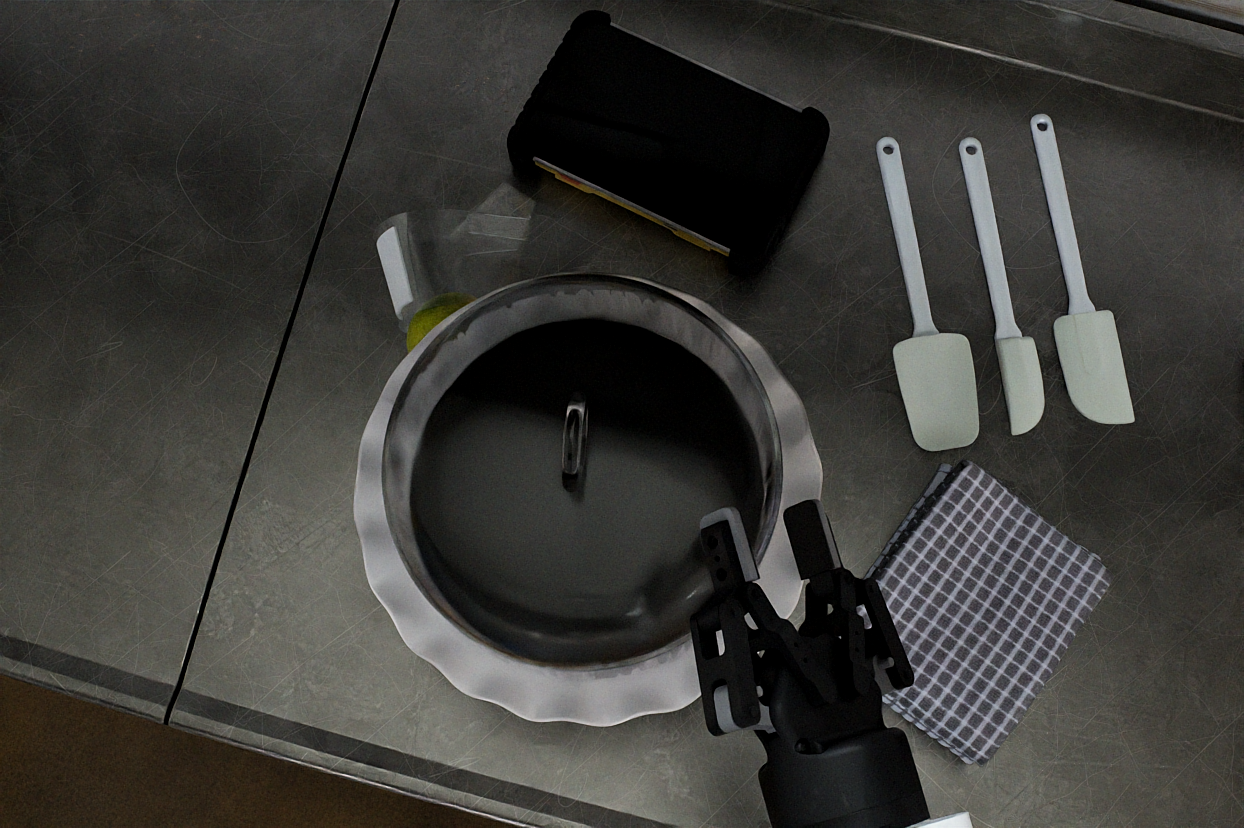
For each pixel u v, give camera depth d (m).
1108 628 1.217
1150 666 1.209
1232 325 1.271
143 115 1.328
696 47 1.333
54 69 1.340
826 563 0.836
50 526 1.248
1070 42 1.273
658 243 1.294
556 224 1.299
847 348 1.271
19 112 1.331
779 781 0.773
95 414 1.268
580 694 1.095
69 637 1.227
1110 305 1.277
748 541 0.795
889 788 0.762
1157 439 1.251
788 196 1.261
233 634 1.226
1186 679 1.207
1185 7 1.249
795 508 0.849
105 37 1.346
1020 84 1.322
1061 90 1.320
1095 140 1.310
